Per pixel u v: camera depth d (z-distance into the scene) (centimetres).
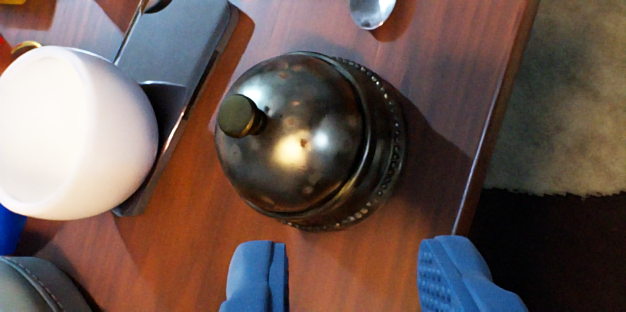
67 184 30.5
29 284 35.9
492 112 28.2
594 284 73.2
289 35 34.3
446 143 29.0
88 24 42.8
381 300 29.5
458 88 29.0
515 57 29.0
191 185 36.3
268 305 11.6
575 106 76.9
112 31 41.5
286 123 25.0
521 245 77.8
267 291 12.0
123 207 37.1
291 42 34.1
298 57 27.0
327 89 25.6
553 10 79.8
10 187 34.5
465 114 28.7
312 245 31.7
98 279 38.9
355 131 25.8
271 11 35.1
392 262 29.5
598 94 75.8
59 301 36.3
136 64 38.3
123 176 32.4
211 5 35.9
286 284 12.9
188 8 36.7
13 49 45.7
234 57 36.0
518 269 77.6
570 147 76.5
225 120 24.2
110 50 41.3
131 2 41.0
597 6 77.3
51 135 38.4
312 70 26.1
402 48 30.7
